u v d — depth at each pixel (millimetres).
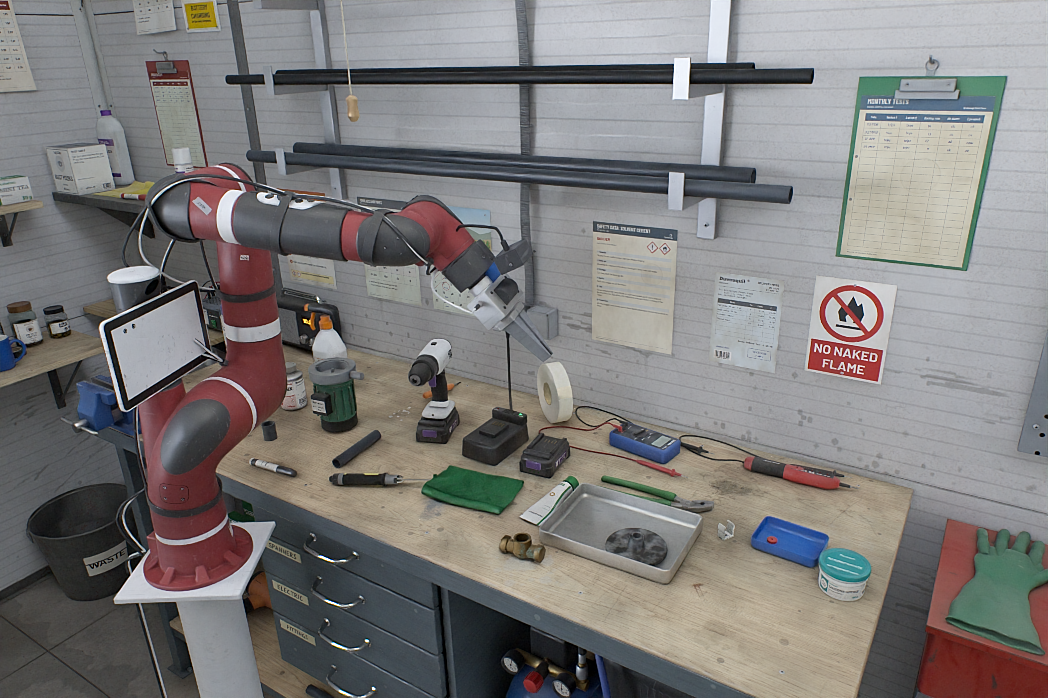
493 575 1332
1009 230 1311
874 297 1467
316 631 1758
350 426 1854
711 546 1390
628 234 1711
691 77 1325
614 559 1330
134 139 2633
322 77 1797
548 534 1392
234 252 1426
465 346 2106
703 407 1759
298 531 1653
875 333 1489
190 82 2360
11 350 2291
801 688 1081
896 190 1381
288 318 2326
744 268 1592
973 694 1244
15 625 2541
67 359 2367
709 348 1699
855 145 1392
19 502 2651
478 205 1917
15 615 2586
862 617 1209
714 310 1659
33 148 2481
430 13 1802
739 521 1460
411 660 1581
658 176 1552
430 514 1511
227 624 1552
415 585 1484
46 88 2480
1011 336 1364
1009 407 1405
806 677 1099
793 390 1624
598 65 1560
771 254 1551
